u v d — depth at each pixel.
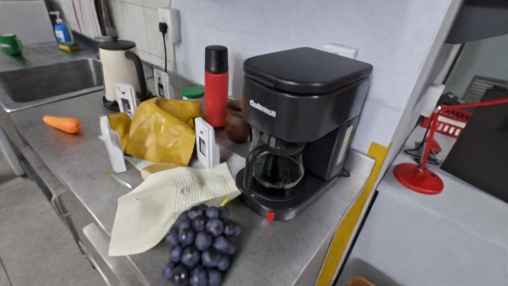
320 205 0.620
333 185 0.683
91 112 0.924
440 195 0.920
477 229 0.800
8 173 1.914
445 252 0.893
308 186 0.620
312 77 0.426
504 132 0.863
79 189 0.611
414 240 0.950
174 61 1.129
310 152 0.635
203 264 0.431
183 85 1.122
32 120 0.853
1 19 1.493
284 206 0.561
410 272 1.012
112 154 0.631
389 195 0.931
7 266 1.345
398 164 1.034
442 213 0.847
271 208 0.555
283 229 0.554
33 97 1.316
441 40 0.652
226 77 0.791
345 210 0.613
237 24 0.835
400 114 0.624
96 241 0.569
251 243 0.520
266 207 0.557
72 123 0.781
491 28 0.692
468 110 1.512
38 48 1.545
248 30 0.816
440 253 0.905
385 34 0.579
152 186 0.589
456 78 2.748
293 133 0.454
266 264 0.485
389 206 0.964
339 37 0.645
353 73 0.465
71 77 1.412
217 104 0.822
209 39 0.942
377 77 0.623
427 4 0.513
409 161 1.085
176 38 1.025
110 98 0.932
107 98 0.943
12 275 1.309
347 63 0.514
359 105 0.551
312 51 0.578
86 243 1.128
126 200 0.505
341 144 0.579
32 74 1.279
